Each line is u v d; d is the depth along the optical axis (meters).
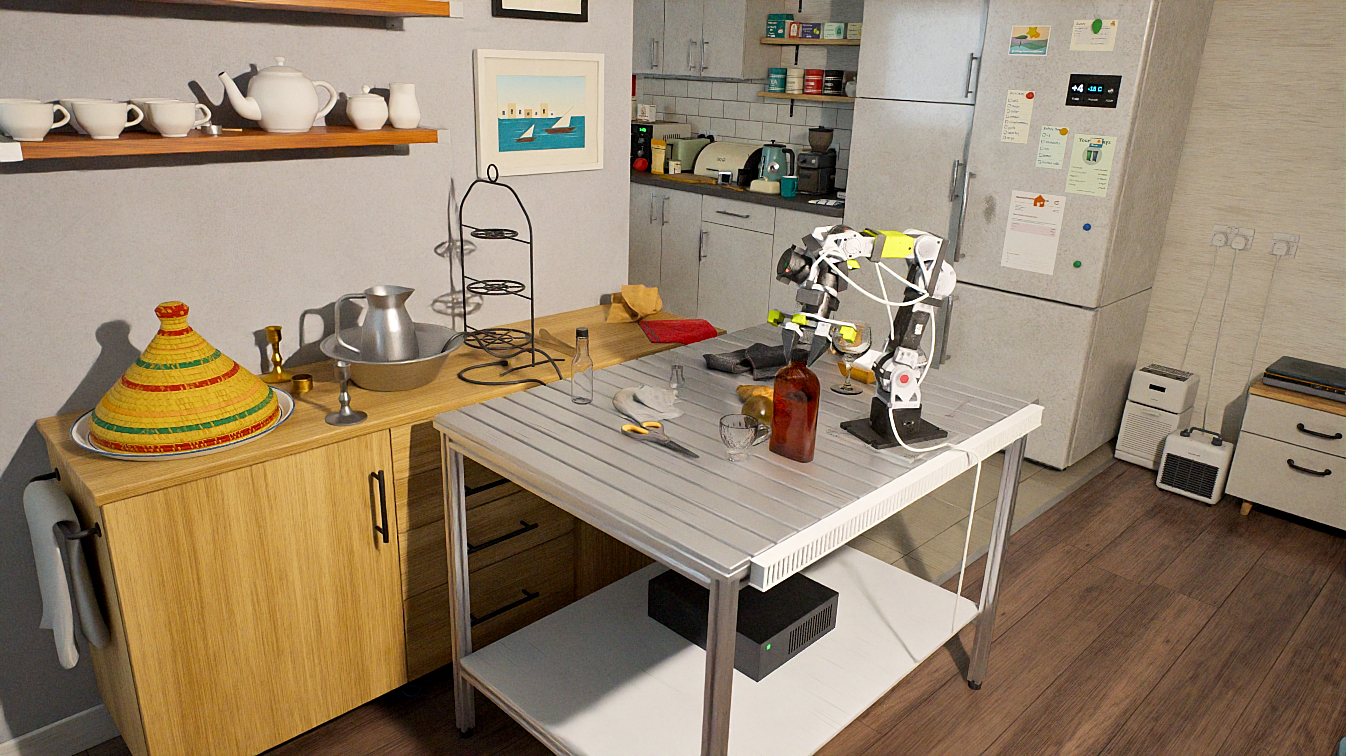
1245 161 3.482
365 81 2.122
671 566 1.452
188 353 1.737
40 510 1.652
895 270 4.027
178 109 1.685
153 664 1.690
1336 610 2.769
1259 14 3.354
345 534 1.905
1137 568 2.966
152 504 1.614
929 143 3.783
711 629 1.416
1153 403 3.638
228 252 2.006
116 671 1.807
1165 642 2.583
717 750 1.476
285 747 2.083
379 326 2.021
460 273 2.439
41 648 1.947
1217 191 3.571
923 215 3.872
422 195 2.300
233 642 1.791
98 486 1.559
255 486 1.740
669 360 2.285
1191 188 3.634
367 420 1.876
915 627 2.221
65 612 1.669
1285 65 3.330
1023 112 3.393
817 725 1.880
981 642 2.310
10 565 1.864
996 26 3.400
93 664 2.017
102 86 1.762
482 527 2.163
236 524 1.733
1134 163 3.261
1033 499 3.422
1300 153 3.352
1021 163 3.439
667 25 5.052
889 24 3.802
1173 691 2.378
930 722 2.234
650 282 5.208
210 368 1.751
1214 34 3.469
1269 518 3.337
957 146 3.697
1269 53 3.357
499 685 1.966
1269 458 3.207
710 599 1.402
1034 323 3.532
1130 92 3.117
